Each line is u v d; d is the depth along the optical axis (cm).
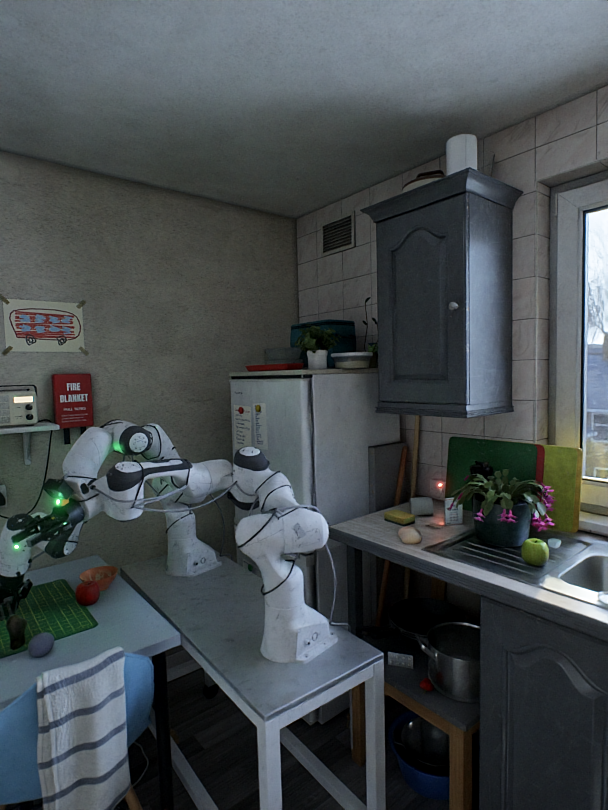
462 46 132.5
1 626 144.4
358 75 144.6
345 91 152.7
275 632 128.4
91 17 118.0
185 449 239.9
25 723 105.9
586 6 118.5
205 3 114.7
